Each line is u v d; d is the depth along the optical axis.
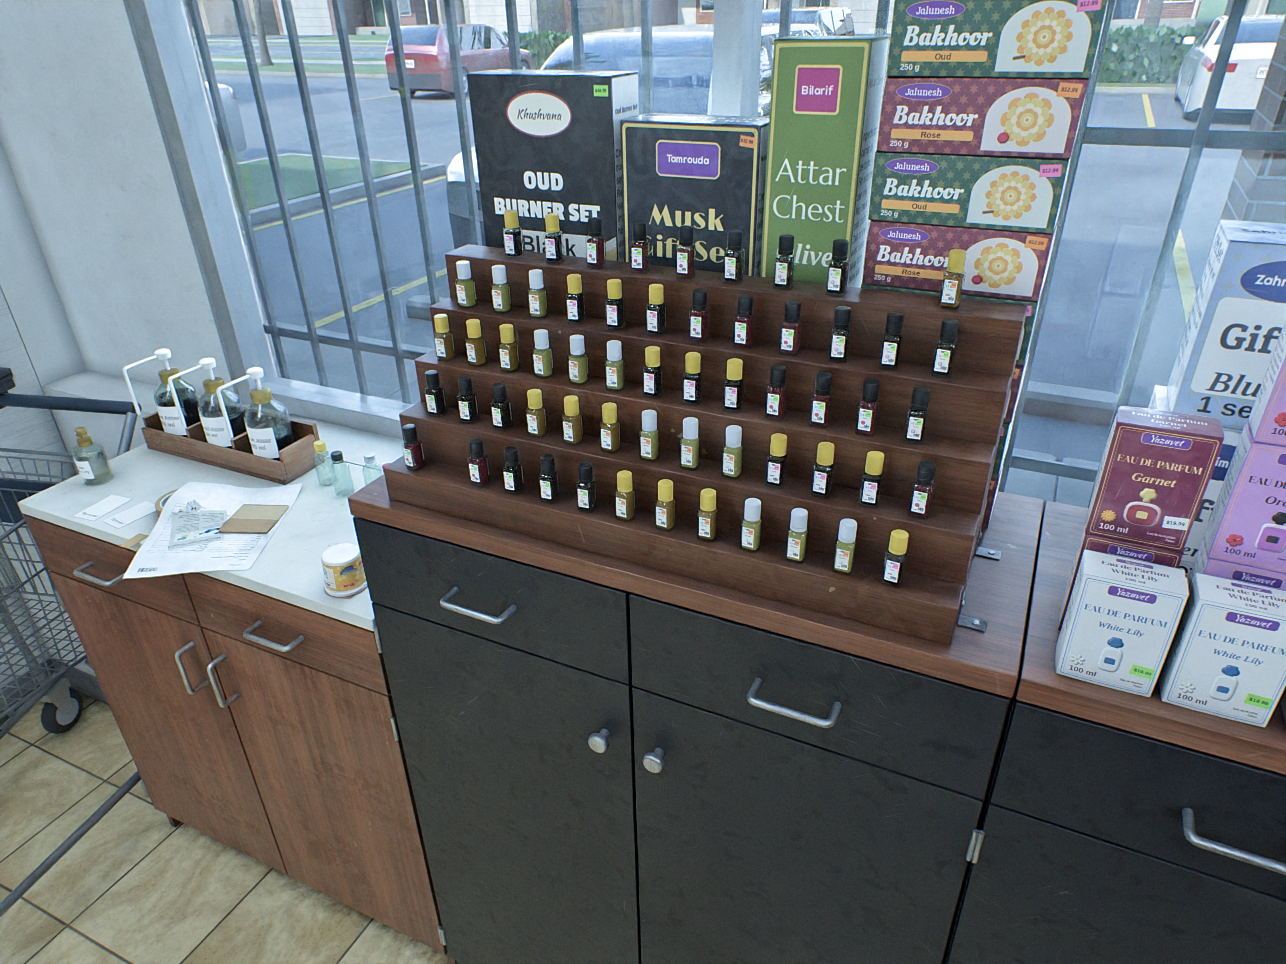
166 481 1.712
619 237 1.172
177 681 1.706
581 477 1.037
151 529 1.555
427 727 1.385
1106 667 0.837
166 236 1.876
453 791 1.441
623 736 1.178
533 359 1.152
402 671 1.342
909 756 0.971
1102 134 1.148
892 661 0.921
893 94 0.918
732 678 1.036
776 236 1.065
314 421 1.948
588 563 1.054
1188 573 0.975
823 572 0.940
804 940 1.210
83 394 2.108
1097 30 0.820
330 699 1.478
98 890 1.985
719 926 1.284
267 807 1.795
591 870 1.367
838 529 0.954
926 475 0.892
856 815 1.051
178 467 1.763
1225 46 1.043
